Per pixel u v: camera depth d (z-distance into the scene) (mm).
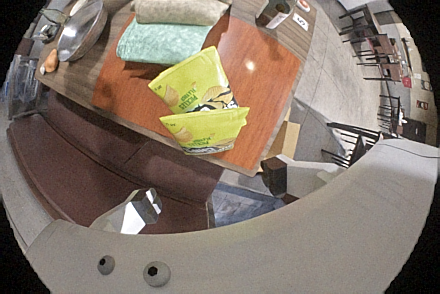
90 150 493
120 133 500
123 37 142
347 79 998
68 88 179
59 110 370
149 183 596
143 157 548
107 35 165
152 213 61
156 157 557
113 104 228
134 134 512
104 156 516
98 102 218
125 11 149
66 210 164
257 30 216
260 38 224
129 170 557
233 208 1276
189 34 161
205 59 139
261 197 1278
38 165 138
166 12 120
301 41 232
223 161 304
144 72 220
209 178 619
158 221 388
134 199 58
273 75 255
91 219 220
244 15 202
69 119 411
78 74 178
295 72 256
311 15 196
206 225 480
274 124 290
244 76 250
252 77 252
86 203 249
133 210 55
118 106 232
